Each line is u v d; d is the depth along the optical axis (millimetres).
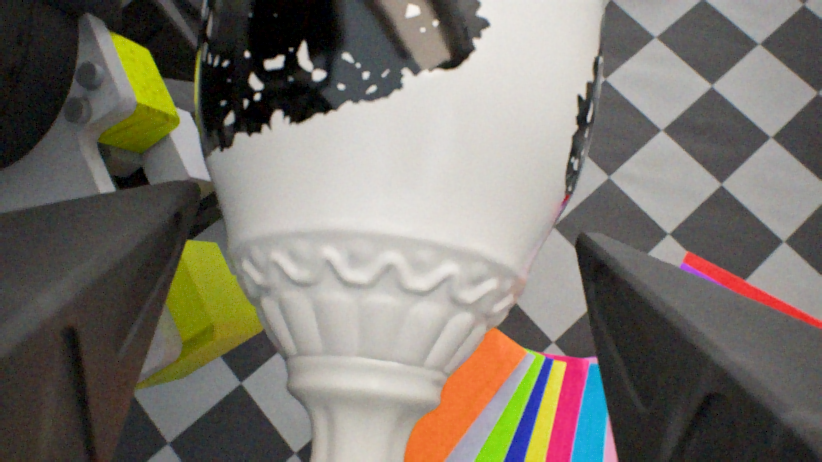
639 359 78
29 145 133
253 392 229
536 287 241
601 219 249
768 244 246
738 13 280
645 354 77
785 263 244
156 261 80
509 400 220
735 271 243
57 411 56
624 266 86
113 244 65
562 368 222
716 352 62
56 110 132
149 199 84
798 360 62
